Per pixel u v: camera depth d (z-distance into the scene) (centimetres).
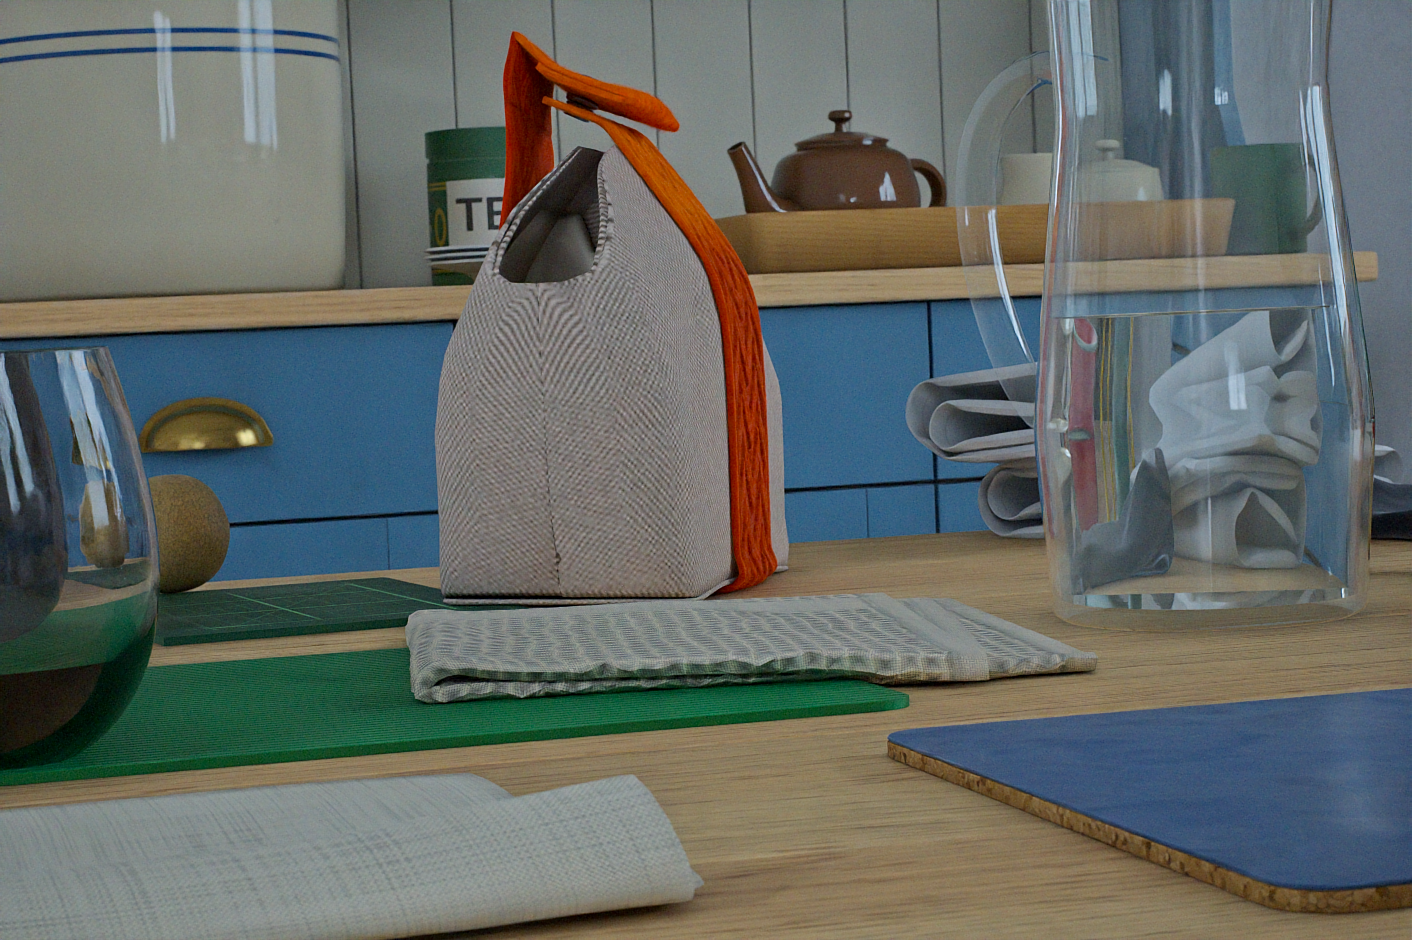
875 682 81.4
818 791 64.0
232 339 226.8
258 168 230.3
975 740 67.2
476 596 110.0
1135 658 85.7
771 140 282.3
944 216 244.6
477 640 85.9
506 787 66.5
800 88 283.0
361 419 230.0
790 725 74.7
